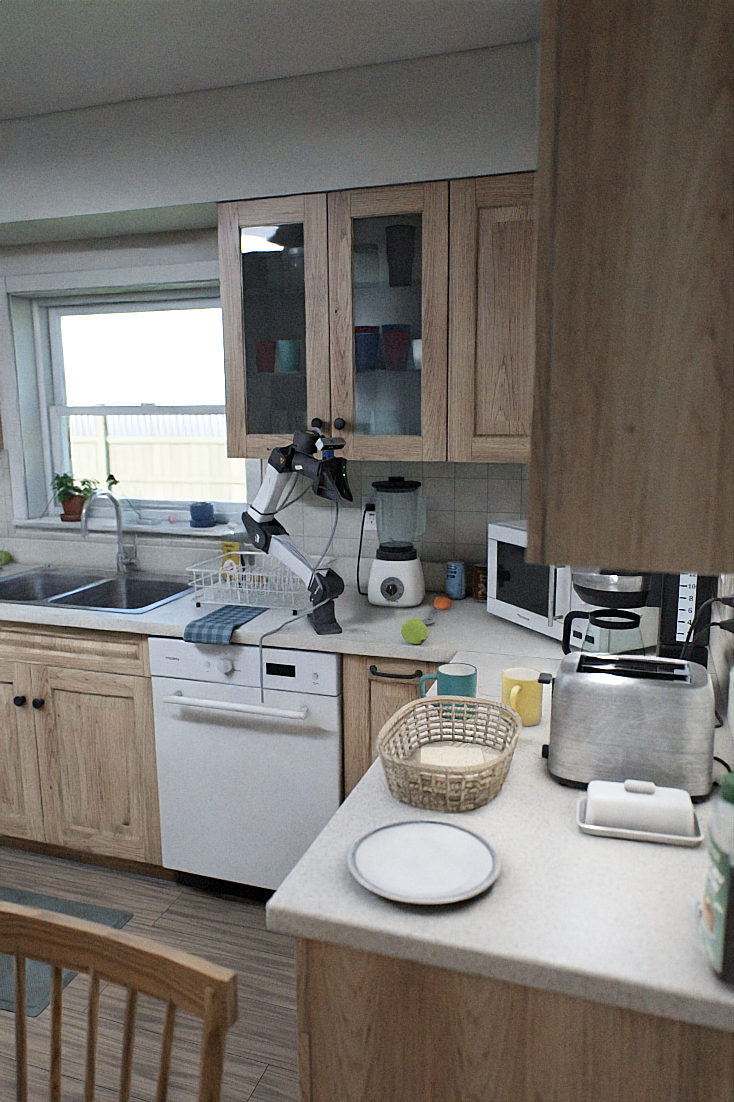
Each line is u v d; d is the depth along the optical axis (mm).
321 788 2300
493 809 1270
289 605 2469
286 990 2167
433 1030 1010
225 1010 946
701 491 801
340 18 1931
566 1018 948
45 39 2028
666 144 758
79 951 1040
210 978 949
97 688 2523
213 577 2979
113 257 2916
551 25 773
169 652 2382
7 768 2705
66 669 2549
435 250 2235
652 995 888
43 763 2648
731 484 791
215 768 2406
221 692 2352
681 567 819
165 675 2401
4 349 3120
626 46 755
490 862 1097
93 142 2502
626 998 898
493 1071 993
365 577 2793
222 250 2438
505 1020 975
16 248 3042
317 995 1059
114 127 2471
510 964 937
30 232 2816
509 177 2140
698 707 1252
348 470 2759
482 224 2189
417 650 2120
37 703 2571
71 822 2663
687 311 777
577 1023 945
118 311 3131
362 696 2229
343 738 2294
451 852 1135
